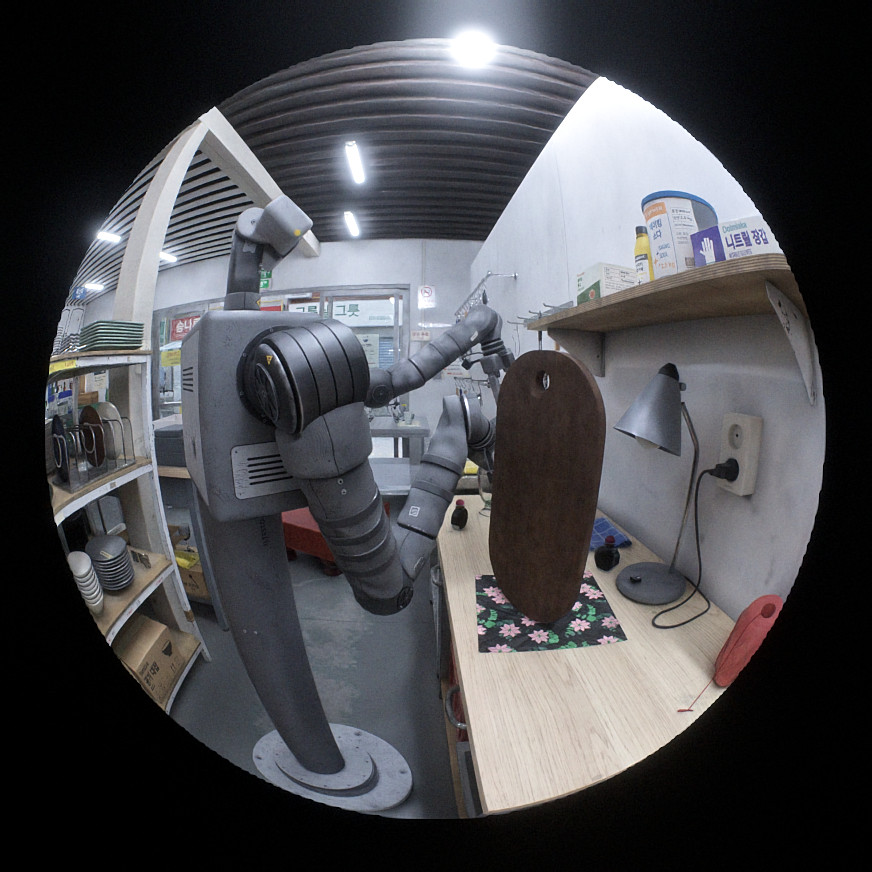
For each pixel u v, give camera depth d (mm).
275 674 576
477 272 3005
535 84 1153
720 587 474
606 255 915
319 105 1385
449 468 655
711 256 334
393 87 1280
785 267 159
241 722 904
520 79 1128
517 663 437
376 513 483
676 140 418
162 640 917
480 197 2875
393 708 1167
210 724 798
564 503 471
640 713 286
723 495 513
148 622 955
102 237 1706
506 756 269
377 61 999
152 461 1084
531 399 523
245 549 537
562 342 991
